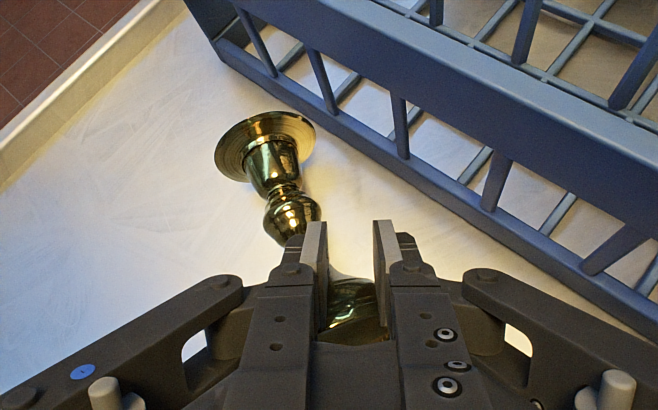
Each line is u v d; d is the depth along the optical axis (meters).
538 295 0.103
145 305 0.222
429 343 0.081
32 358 0.224
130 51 0.288
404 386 0.067
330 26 0.147
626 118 0.201
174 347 0.097
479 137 0.139
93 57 0.274
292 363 0.076
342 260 0.210
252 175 0.198
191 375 0.111
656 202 0.107
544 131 0.115
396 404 0.074
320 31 0.155
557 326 0.091
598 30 0.224
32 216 0.259
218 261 0.223
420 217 0.210
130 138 0.266
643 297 0.161
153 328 0.097
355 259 0.209
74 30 1.731
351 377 0.081
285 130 0.202
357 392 0.078
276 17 0.170
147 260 0.232
